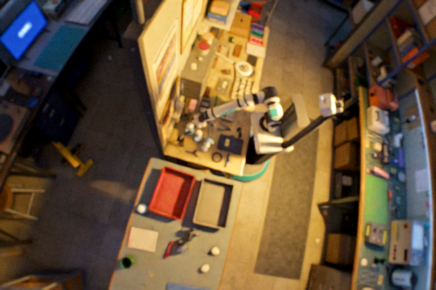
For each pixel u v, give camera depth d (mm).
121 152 2463
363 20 2437
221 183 1745
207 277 1503
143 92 897
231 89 2024
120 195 2304
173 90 1315
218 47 2068
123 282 1397
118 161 2423
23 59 1804
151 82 880
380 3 2143
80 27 2026
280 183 2633
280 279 2252
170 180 1702
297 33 3619
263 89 1217
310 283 2191
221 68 2090
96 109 2585
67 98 2100
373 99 2142
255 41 2286
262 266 2274
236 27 2175
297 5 3941
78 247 2042
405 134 2135
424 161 1800
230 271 2213
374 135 2088
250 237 2369
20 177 2153
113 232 2162
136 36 611
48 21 2001
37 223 2033
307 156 2815
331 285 1862
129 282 1404
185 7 962
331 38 3434
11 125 1493
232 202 1721
